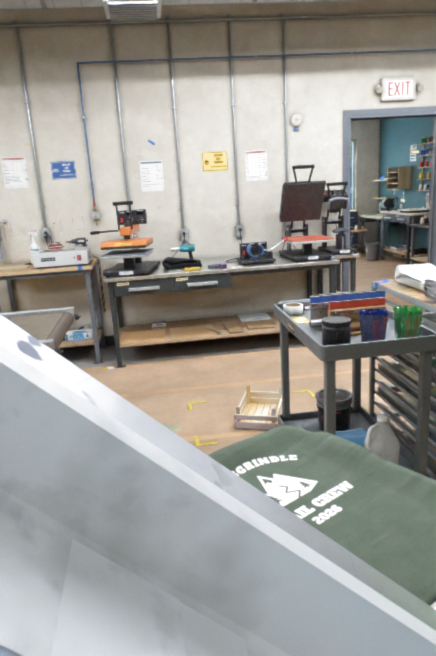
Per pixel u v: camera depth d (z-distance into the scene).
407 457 2.480
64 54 4.607
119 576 0.169
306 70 4.899
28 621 0.131
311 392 3.815
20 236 4.951
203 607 0.185
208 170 5.015
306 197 4.754
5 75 4.590
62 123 4.747
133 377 4.364
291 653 0.197
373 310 2.184
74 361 4.887
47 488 0.166
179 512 0.175
